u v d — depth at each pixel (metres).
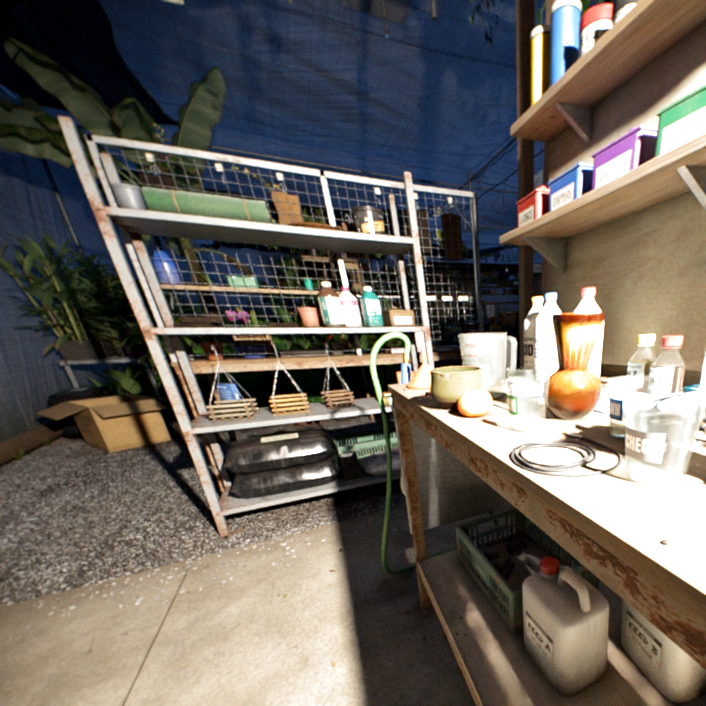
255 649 1.320
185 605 1.552
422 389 1.055
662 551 0.288
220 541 1.990
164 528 2.153
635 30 0.754
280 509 2.289
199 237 1.917
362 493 2.444
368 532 1.970
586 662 0.851
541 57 1.021
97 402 3.738
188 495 2.552
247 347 2.227
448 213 2.469
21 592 1.707
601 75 0.877
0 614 1.583
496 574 1.040
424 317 2.124
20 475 3.042
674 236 0.857
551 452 0.508
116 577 1.766
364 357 2.457
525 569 1.260
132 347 4.265
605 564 0.339
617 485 0.400
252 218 1.756
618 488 0.393
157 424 3.692
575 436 0.560
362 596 1.516
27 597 1.676
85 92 3.249
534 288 14.234
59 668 1.319
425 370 1.074
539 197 1.039
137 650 1.362
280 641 1.341
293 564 1.750
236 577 1.692
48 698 1.219
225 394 2.101
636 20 0.730
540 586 0.886
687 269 0.841
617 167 0.797
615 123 0.952
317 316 2.136
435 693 1.122
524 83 1.468
